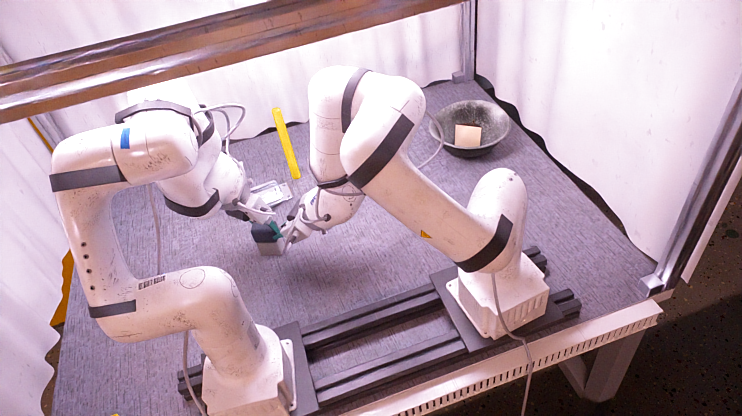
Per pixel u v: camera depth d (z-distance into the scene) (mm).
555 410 1497
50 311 1049
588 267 980
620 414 1468
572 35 999
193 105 704
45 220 1127
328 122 697
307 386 825
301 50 1334
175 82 663
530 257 972
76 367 959
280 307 1000
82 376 943
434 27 1407
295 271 1061
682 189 852
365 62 1405
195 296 634
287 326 911
